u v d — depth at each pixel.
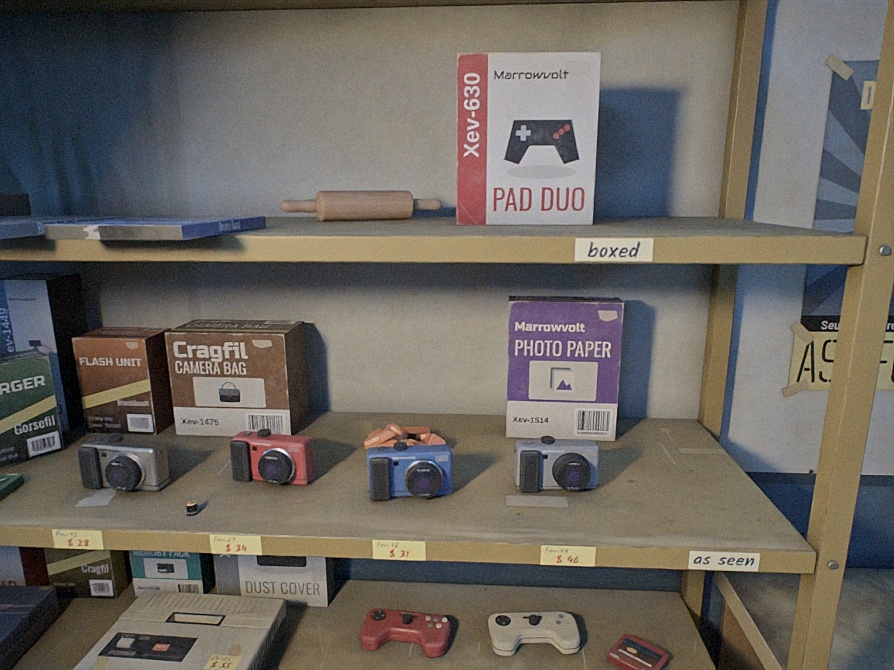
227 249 0.636
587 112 0.744
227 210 1.039
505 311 1.051
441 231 0.668
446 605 1.112
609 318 0.926
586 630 1.048
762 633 0.954
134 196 1.044
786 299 1.016
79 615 1.089
